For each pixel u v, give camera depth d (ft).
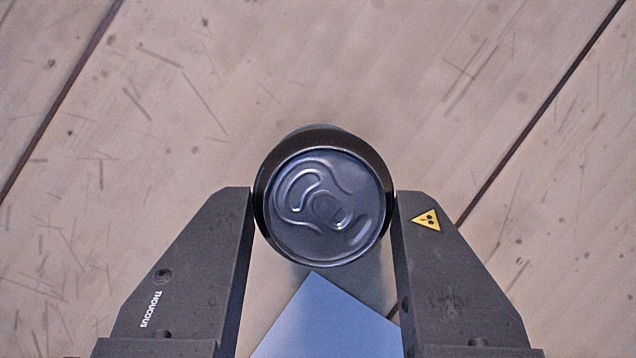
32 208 0.929
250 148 0.919
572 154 0.933
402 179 0.934
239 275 0.565
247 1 0.880
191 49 0.890
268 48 0.893
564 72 0.911
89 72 0.893
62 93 0.903
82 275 0.950
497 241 0.956
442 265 0.541
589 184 0.942
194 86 0.900
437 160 0.929
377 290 0.966
